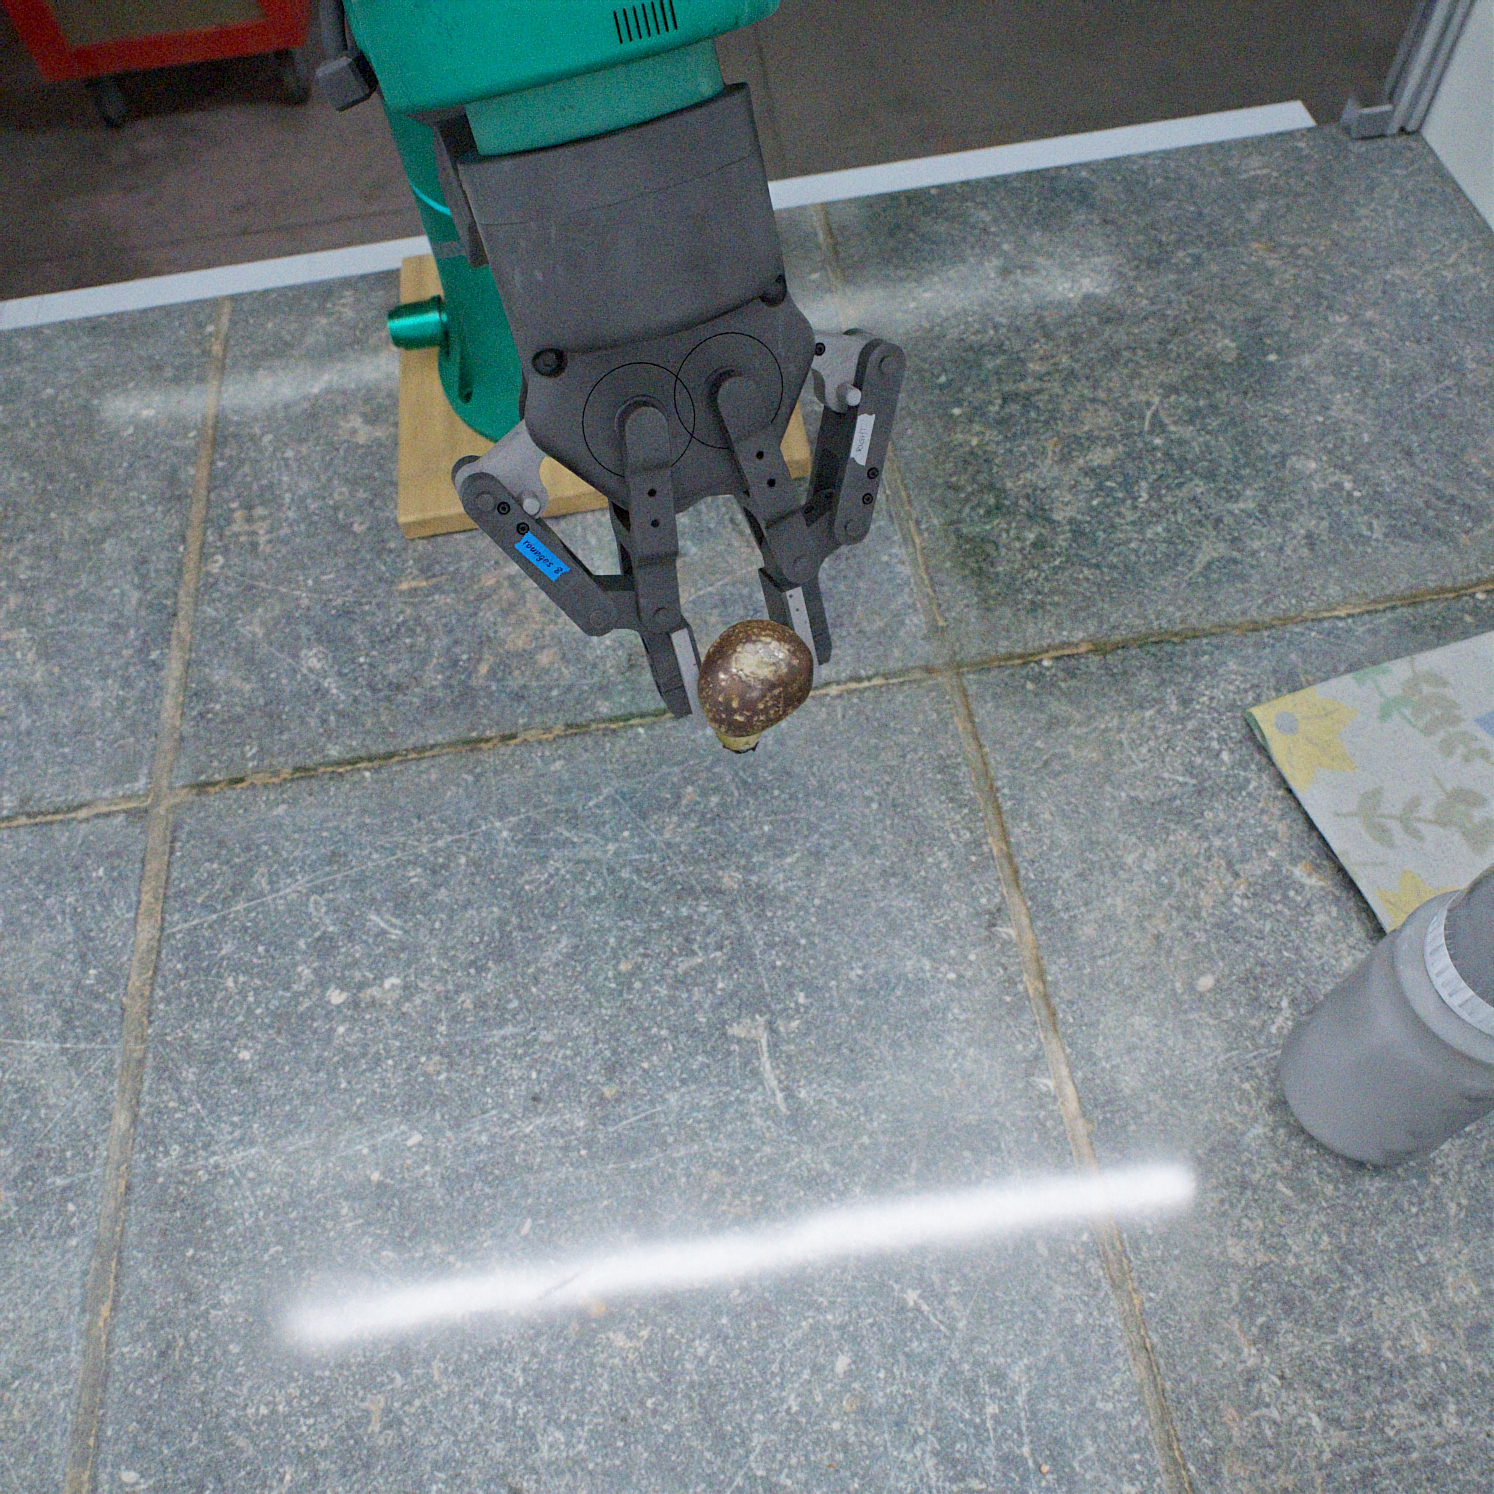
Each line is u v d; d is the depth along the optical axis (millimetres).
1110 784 512
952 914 487
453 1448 404
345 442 651
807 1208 434
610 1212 438
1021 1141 440
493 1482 398
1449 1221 417
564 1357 415
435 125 368
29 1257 446
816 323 671
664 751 536
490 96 263
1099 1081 449
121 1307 434
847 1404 402
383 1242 439
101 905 518
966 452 614
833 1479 391
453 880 512
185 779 548
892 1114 449
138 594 606
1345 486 584
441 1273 432
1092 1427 393
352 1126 461
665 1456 398
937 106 2164
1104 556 573
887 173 739
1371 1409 390
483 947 495
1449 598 547
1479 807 489
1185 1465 386
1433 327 634
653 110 279
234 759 551
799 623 379
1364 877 470
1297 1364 398
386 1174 451
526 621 579
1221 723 523
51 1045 487
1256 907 479
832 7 2354
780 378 340
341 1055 476
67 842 535
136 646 589
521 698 557
